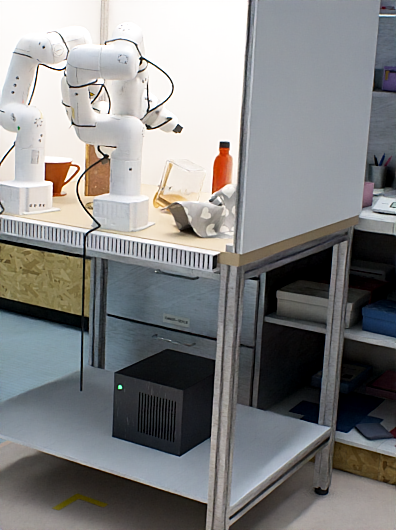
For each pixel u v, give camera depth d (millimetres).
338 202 2714
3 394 3771
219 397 2360
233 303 2291
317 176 2555
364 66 2719
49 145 3087
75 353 4302
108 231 2429
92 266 3364
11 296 4777
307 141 2464
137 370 2821
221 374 2349
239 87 3017
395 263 3702
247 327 3273
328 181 2626
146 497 2985
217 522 2426
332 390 2977
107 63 2288
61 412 3006
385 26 3561
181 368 2858
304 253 2603
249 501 2571
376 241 3726
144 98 2530
